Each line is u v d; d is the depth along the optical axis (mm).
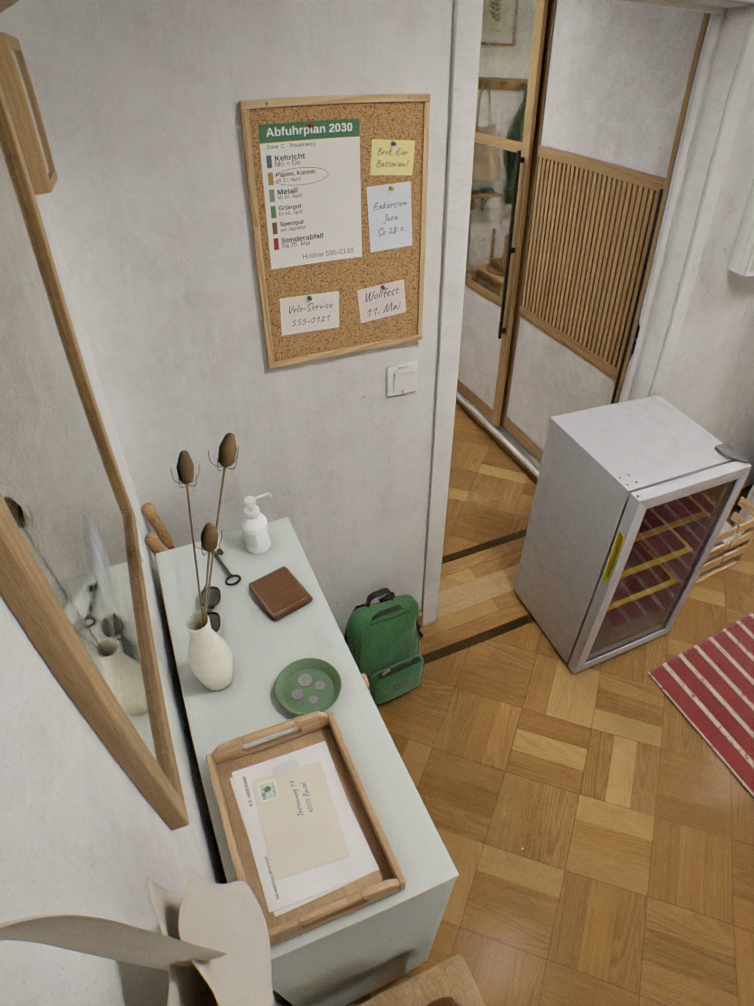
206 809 961
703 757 1812
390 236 1266
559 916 1462
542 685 2057
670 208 1656
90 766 426
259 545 1269
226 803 854
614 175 1928
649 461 1672
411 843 820
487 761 1836
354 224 1216
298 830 822
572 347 2450
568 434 1776
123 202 1010
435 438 1696
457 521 2735
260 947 519
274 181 1092
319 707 996
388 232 1258
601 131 1920
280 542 1317
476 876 1555
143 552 1162
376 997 998
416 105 1103
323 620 1149
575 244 2239
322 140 1078
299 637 1117
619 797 1723
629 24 1658
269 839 810
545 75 2066
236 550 1296
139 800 539
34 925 158
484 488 2923
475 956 1391
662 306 1826
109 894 366
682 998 1302
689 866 1546
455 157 1204
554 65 2013
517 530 2688
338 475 1649
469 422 3389
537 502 2052
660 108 1663
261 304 1246
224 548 1301
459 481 2965
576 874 1548
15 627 361
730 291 1859
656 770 1787
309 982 904
